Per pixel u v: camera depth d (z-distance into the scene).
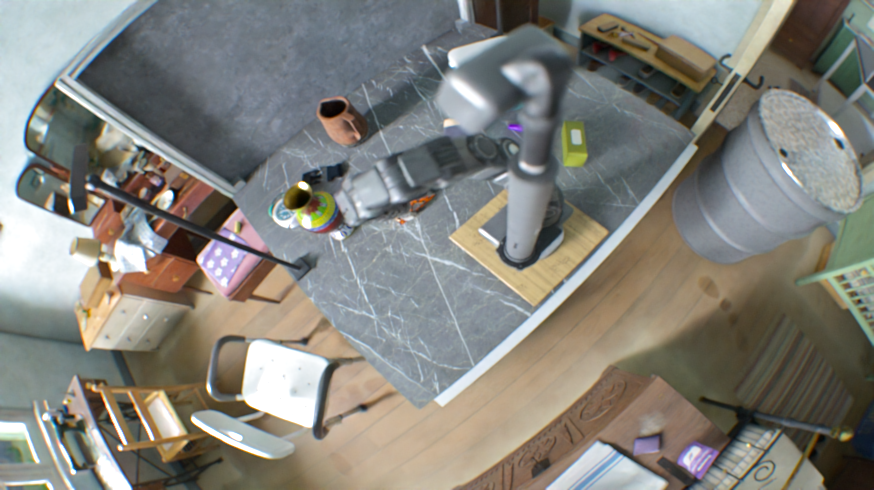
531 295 0.840
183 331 1.805
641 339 1.447
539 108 0.232
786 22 1.542
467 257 0.907
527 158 0.310
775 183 0.835
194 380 1.683
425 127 1.069
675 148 0.925
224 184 1.033
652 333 1.447
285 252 0.993
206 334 1.774
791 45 1.699
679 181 1.671
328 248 0.975
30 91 0.519
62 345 1.286
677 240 1.571
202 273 1.920
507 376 1.491
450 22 1.203
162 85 0.638
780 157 0.764
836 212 0.674
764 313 1.353
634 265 1.569
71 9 0.442
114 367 1.648
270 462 1.462
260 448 0.830
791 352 1.235
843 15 1.036
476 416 1.446
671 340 1.418
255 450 0.814
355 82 1.162
